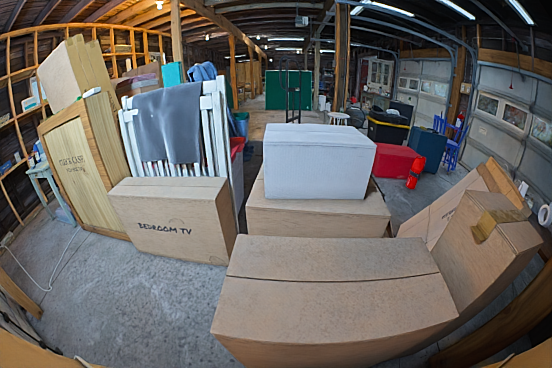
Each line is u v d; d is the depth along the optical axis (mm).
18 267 791
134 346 678
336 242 390
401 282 290
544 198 653
